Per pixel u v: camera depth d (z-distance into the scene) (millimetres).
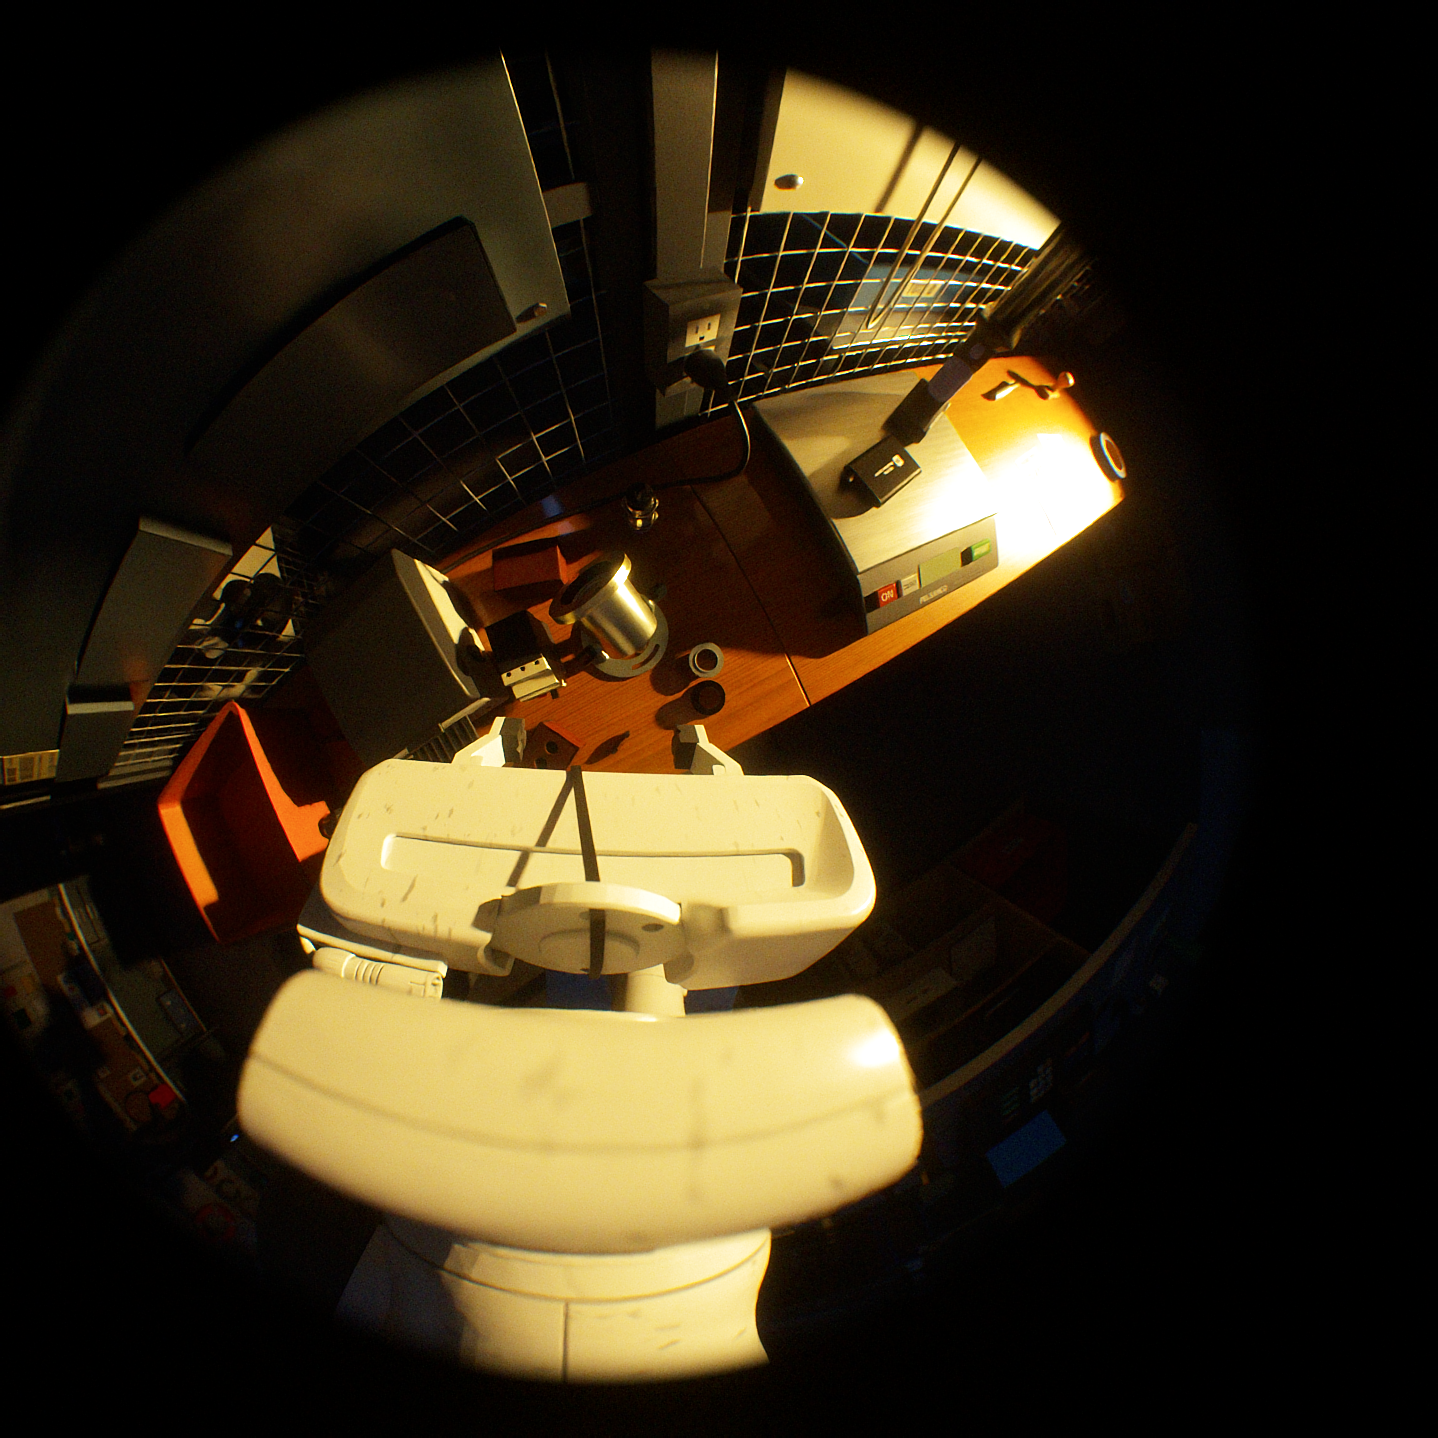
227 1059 1821
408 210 83
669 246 157
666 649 421
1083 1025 278
